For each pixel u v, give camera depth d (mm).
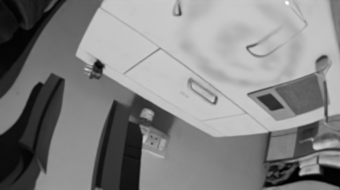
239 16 236
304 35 208
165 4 256
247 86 370
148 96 551
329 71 227
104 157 50
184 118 620
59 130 500
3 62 323
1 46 327
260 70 317
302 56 246
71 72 563
